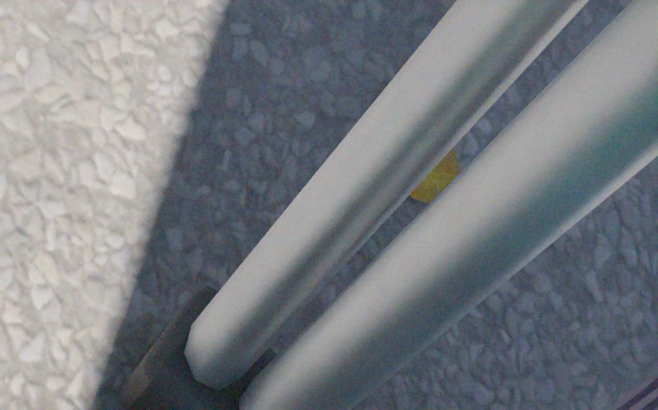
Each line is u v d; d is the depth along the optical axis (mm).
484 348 589
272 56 590
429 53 385
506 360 590
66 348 541
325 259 443
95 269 551
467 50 373
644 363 607
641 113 320
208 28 585
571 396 595
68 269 548
